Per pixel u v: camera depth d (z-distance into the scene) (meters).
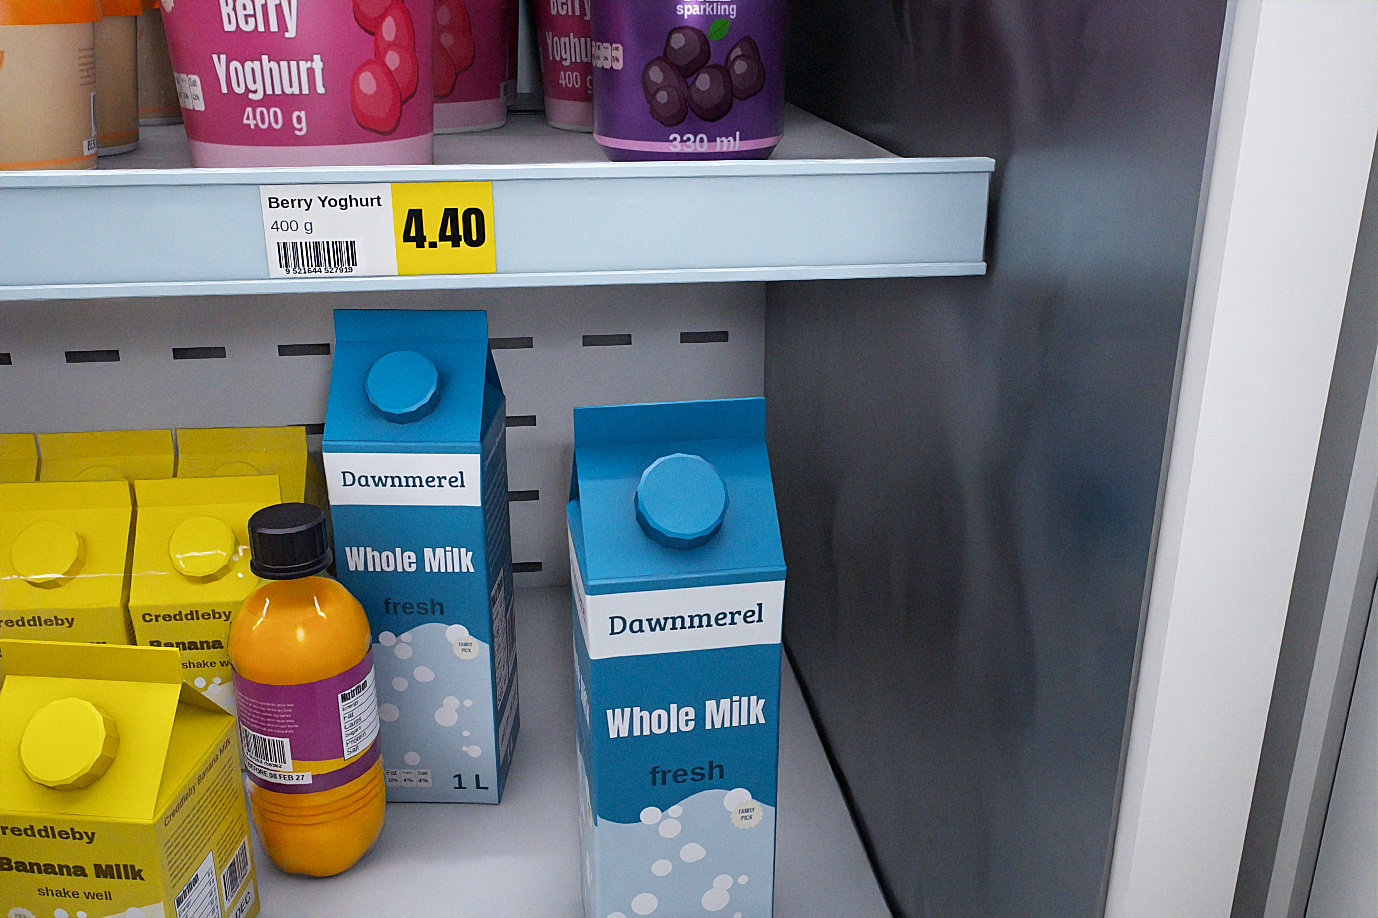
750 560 0.442
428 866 0.580
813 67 0.642
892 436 0.530
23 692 0.477
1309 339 0.287
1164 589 0.310
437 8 0.525
